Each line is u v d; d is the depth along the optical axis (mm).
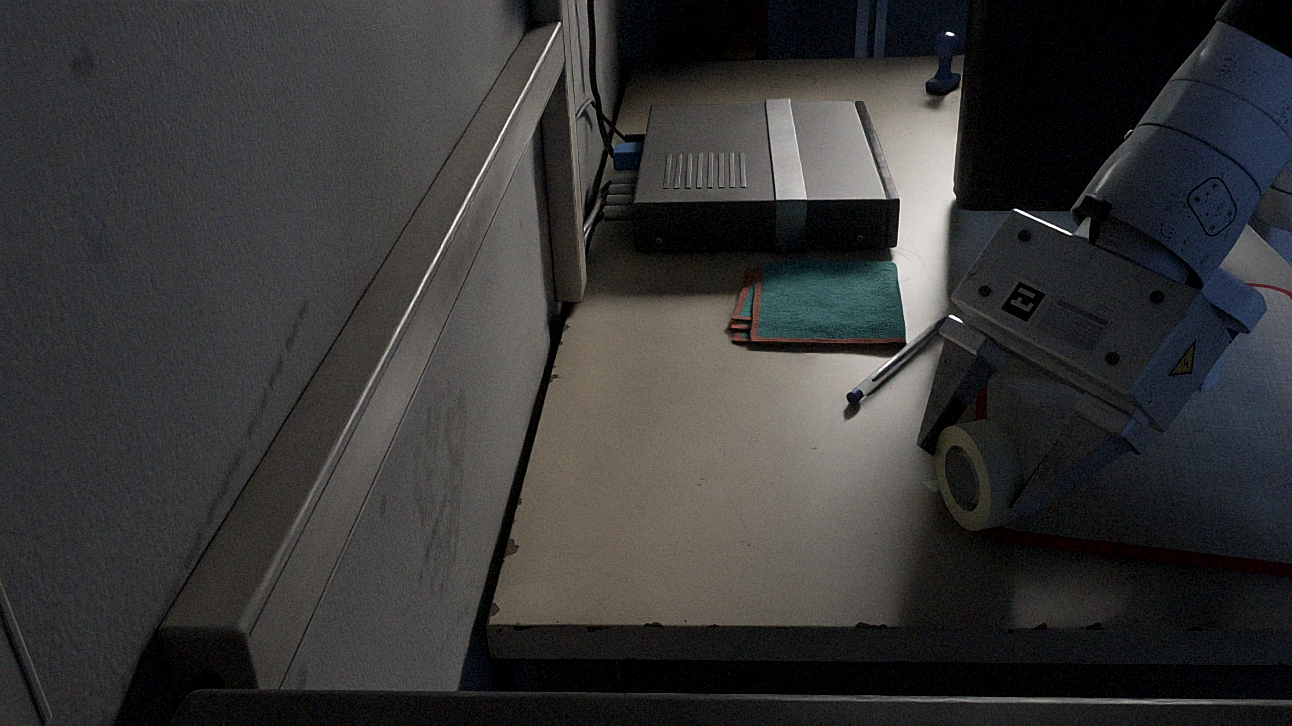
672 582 591
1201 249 562
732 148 1036
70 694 226
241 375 307
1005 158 984
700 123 1103
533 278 774
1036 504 578
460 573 557
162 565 264
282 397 335
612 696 201
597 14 1177
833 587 583
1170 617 555
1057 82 950
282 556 281
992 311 600
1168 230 558
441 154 525
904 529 622
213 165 291
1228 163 558
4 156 207
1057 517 618
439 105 522
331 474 315
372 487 352
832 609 569
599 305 874
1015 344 606
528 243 755
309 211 358
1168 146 567
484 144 548
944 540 613
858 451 689
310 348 358
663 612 571
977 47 946
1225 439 677
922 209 1017
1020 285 596
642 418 730
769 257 939
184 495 274
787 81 1385
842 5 2368
